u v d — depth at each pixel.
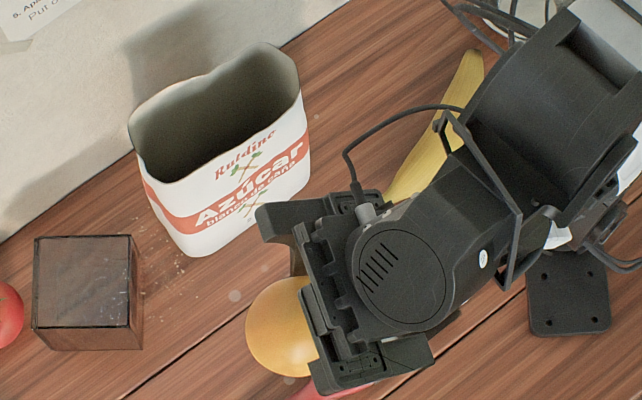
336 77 1.087
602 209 0.878
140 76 0.968
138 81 0.972
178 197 0.882
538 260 1.019
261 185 0.966
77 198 1.050
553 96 0.586
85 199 1.050
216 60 1.036
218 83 0.929
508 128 0.601
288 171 0.982
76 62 0.883
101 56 0.900
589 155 0.580
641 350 1.002
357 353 0.670
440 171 0.605
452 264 0.564
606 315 1.002
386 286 0.589
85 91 0.927
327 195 0.729
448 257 0.565
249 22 1.018
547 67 0.590
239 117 1.014
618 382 0.993
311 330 0.675
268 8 1.020
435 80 1.086
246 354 1.004
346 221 0.702
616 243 1.034
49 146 0.960
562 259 1.019
